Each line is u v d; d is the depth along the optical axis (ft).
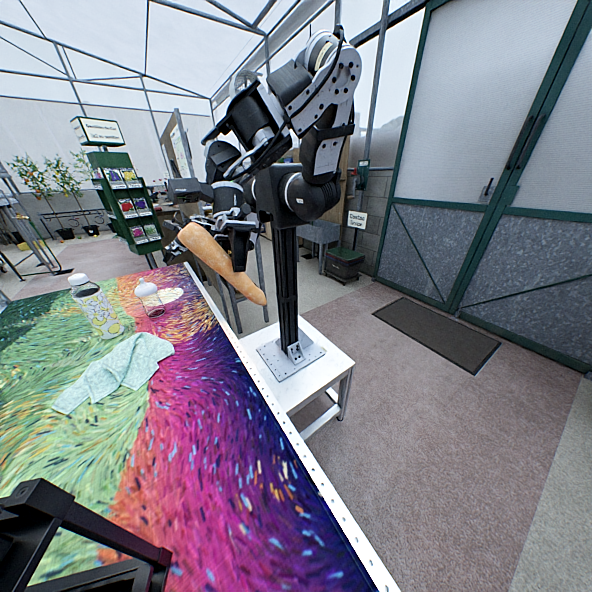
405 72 5.715
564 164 3.774
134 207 4.550
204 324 2.462
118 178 4.185
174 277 3.618
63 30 11.625
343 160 7.301
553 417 3.623
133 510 1.107
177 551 0.982
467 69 4.421
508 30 3.841
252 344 3.298
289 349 2.867
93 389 1.715
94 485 1.202
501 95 4.142
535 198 4.177
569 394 3.973
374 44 6.143
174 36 10.814
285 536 1.013
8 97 12.536
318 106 0.984
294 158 9.590
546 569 2.270
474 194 4.938
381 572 0.917
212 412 1.550
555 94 3.599
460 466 3.070
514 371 4.448
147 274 3.762
